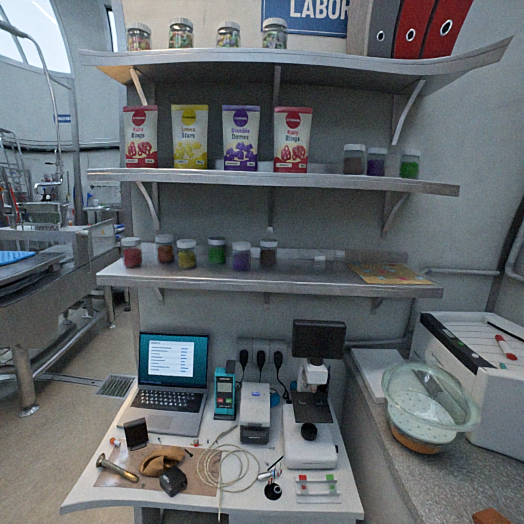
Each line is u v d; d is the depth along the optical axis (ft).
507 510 2.252
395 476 2.343
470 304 3.972
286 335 4.161
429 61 2.457
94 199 22.237
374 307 3.976
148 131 3.092
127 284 3.054
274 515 2.600
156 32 3.261
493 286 3.887
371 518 3.070
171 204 3.759
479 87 3.316
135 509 3.797
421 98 3.348
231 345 4.225
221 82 3.394
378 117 3.430
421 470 2.324
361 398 3.324
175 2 3.181
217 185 3.684
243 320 4.125
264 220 3.773
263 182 2.764
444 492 2.208
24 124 20.984
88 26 19.319
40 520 4.866
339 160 3.570
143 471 2.817
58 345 9.417
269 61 2.509
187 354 4.089
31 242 22.117
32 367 8.229
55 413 6.657
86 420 6.533
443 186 2.715
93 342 9.803
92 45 19.553
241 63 2.771
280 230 3.799
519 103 3.366
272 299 4.035
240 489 2.783
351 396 4.049
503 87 3.325
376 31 2.461
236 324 4.143
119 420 3.467
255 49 2.486
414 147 3.495
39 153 21.445
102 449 3.095
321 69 2.814
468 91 3.323
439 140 3.458
